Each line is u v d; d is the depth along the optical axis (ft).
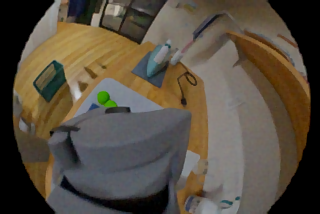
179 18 4.158
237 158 0.770
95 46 4.091
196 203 0.560
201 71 2.814
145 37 5.893
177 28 4.846
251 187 0.337
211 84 2.049
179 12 3.761
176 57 1.663
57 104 1.969
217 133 1.303
